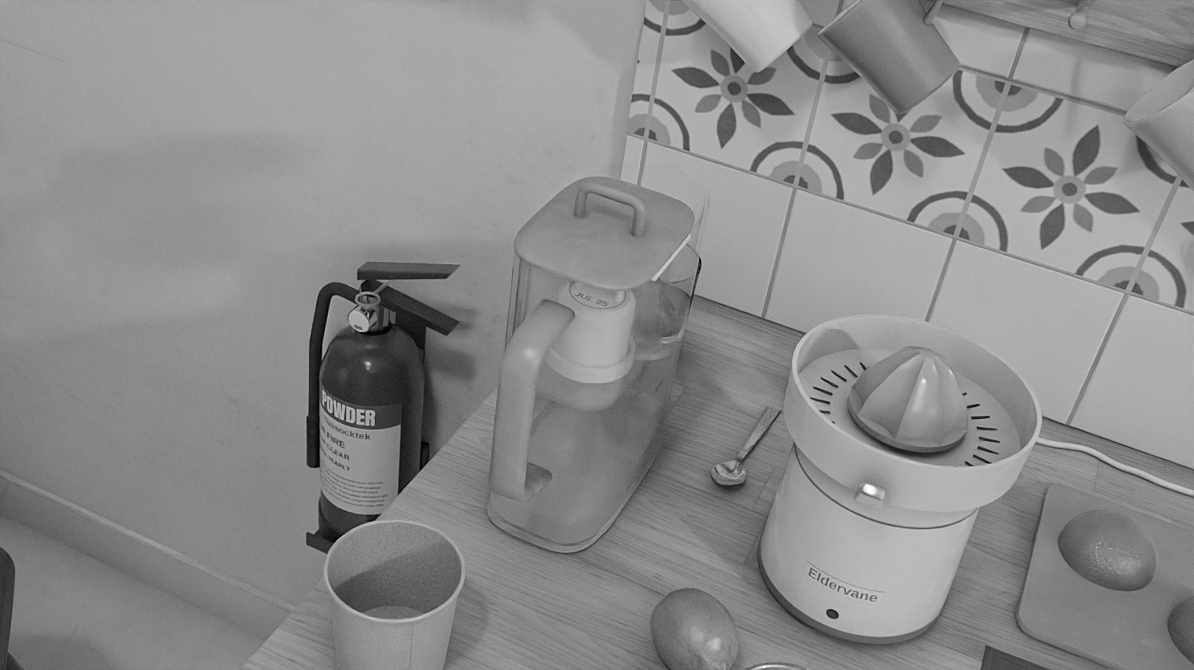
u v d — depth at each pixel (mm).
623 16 1147
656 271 832
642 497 1009
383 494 1441
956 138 1063
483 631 878
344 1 1267
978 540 1018
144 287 1621
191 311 1607
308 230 1449
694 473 1041
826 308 1202
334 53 1305
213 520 1821
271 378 1608
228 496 1776
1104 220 1046
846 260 1167
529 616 894
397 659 795
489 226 1335
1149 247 1042
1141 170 1013
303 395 1599
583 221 864
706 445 1072
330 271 1467
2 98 1552
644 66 1151
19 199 1636
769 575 930
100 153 1528
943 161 1078
